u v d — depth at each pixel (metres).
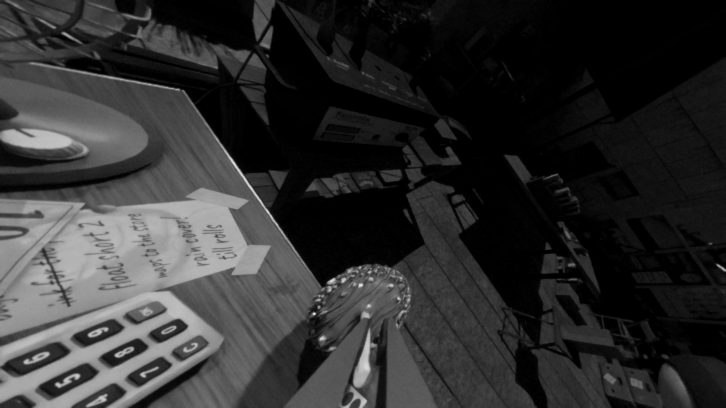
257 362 0.164
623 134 5.183
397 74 0.492
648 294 7.238
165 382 0.123
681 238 5.487
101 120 0.155
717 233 5.165
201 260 0.170
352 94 0.335
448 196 1.770
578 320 2.486
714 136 4.395
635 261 6.329
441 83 2.576
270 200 0.652
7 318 0.110
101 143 0.150
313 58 0.297
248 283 0.183
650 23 2.105
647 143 5.006
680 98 4.452
